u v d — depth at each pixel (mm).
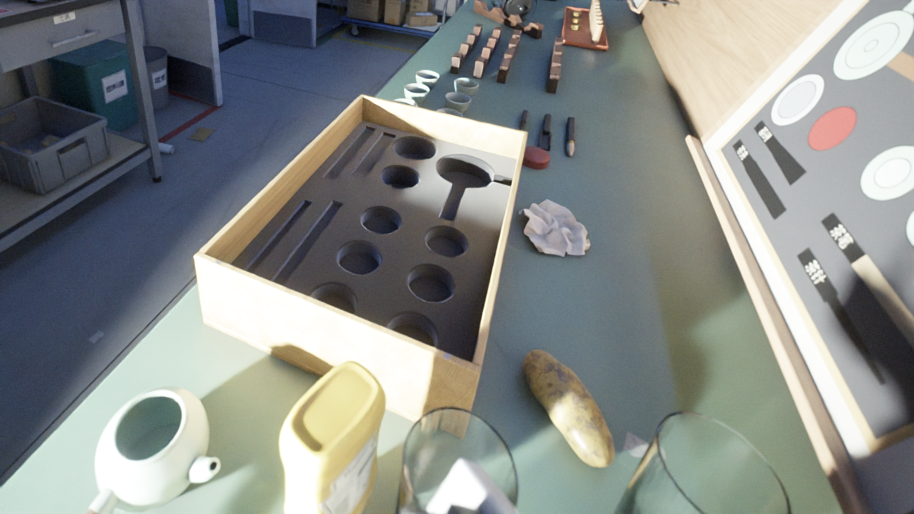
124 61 2238
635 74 1227
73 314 1394
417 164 708
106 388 435
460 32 1487
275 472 381
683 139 921
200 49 2520
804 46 513
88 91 2107
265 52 3445
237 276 443
